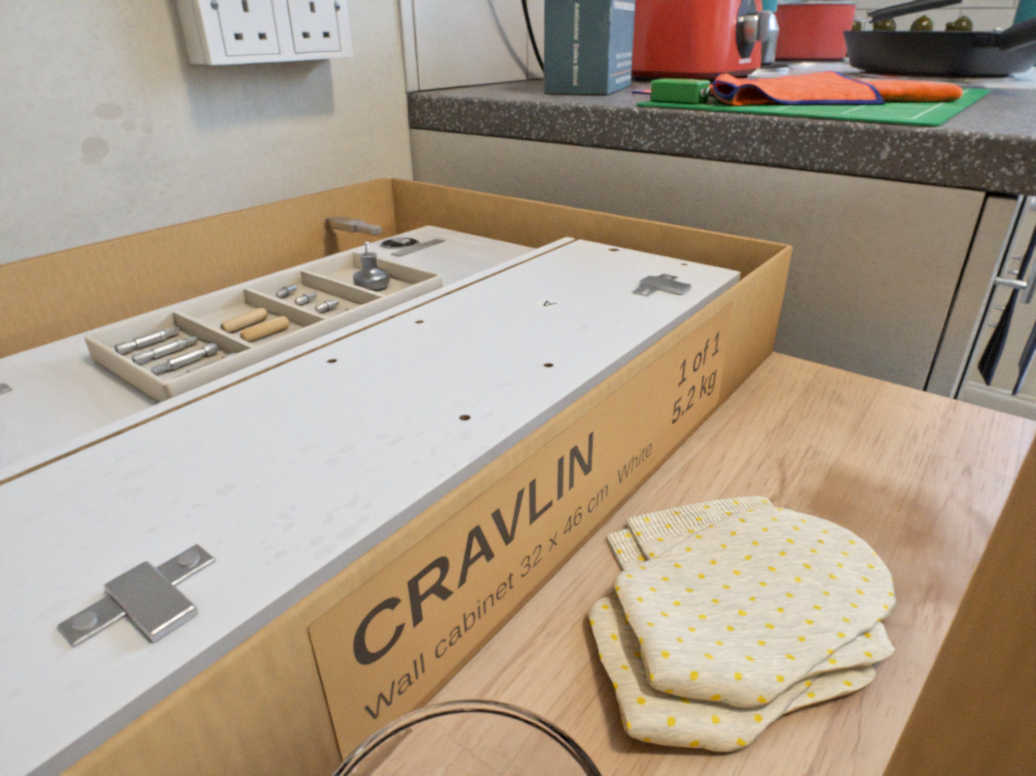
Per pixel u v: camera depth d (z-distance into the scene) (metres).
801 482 0.356
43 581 0.205
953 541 0.313
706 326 0.359
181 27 0.524
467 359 0.341
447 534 0.217
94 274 0.480
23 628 0.188
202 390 0.314
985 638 0.086
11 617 0.192
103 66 0.491
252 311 0.412
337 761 0.205
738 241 0.477
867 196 0.483
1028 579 0.078
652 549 0.303
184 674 0.179
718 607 0.265
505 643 0.265
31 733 0.159
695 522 0.320
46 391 0.346
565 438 0.264
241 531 0.225
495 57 0.813
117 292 0.497
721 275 0.452
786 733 0.229
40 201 0.484
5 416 0.323
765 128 0.508
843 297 0.522
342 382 0.320
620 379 0.291
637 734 0.217
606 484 0.311
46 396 0.341
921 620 0.272
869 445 0.386
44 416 0.323
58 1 0.457
